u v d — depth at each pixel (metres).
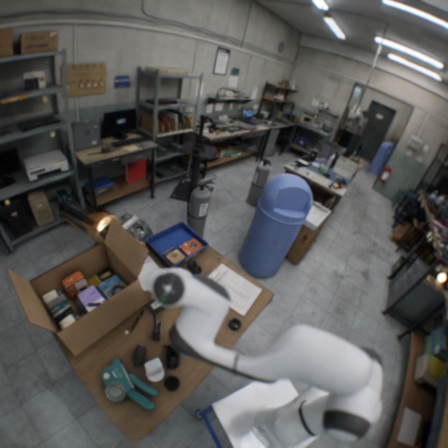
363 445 1.041
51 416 0.939
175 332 0.446
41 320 0.626
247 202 3.301
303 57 4.718
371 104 6.177
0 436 0.660
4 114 1.487
